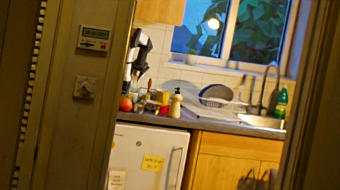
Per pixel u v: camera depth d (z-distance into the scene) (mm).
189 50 6226
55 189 3779
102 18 3700
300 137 3938
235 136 5676
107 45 3693
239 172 5720
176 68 6142
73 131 3754
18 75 2092
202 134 5634
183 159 5603
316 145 2381
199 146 5650
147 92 5903
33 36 2101
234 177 5719
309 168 2400
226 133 5662
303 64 3957
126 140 5516
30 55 2106
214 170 5687
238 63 6410
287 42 6452
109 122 3761
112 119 3761
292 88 6319
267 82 6278
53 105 3703
